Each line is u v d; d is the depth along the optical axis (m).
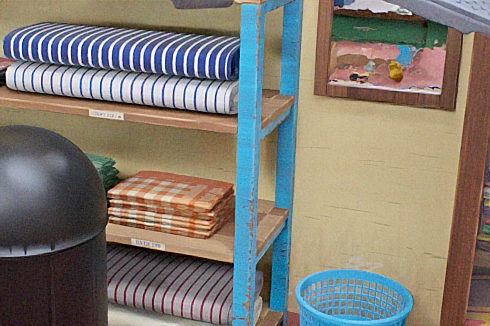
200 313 1.933
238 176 1.754
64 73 1.870
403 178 2.015
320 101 2.027
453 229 1.593
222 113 1.778
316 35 1.982
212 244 1.864
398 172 2.015
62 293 1.551
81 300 1.591
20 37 1.875
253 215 1.779
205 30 2.071
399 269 2.089
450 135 1.946
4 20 2.256
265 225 1.980
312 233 2.139
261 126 1.750
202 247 1.846
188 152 2.189
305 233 2.146
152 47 1.787
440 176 1.983
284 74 1.990
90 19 2.168
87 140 2.281
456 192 1.570
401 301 1.990
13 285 1.505
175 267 2.086
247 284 1.825
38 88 1.892
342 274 2.077
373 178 2.040
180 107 1.794
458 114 1.926
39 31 1.903
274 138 2.096
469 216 1.575
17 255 1.485
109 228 1.936
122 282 2.013
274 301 2.184
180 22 2.087
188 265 2.100
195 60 1.746
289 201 2.086
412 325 2.123
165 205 1.894
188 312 1.944
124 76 1.834
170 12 2.088
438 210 2.010
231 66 1.735
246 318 1.852
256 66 1.668
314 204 2.113
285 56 1.976
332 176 2.075
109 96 1.837
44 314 1.542
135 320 2.010
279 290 2.169
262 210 2.073
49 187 1.502
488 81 1.490
